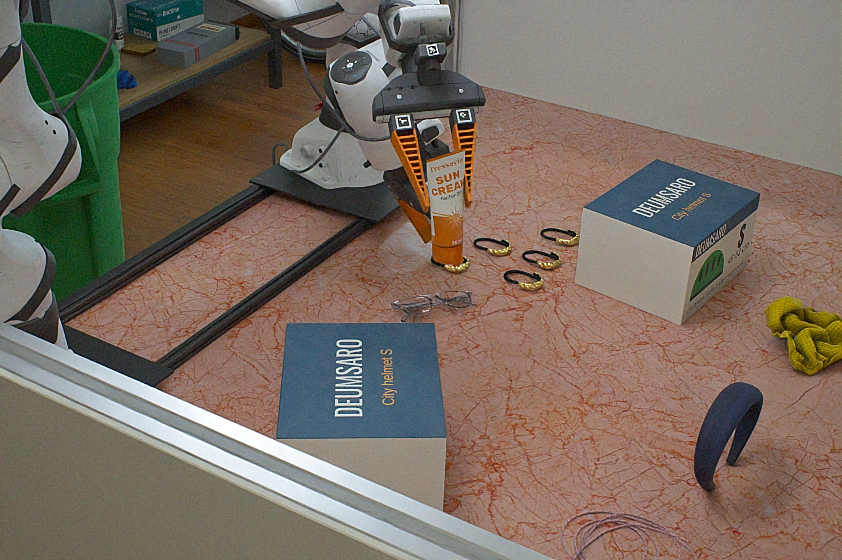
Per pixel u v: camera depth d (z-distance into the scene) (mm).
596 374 1759
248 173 4048
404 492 1431
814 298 1966
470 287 1963
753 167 2403
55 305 1582
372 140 1804
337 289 1945
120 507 756
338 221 2148
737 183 2336
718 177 2357
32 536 838
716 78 2431
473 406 1683
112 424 722
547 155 2420
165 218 3752
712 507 1512
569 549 1440
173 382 1710
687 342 1841
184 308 1881
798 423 1669
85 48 2977
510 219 2175
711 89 2448
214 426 723
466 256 2052
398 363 1516
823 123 2354
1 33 1328
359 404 1439
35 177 1463
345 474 689
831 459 1602
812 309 1879
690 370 1775
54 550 830
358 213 2121
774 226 2184
